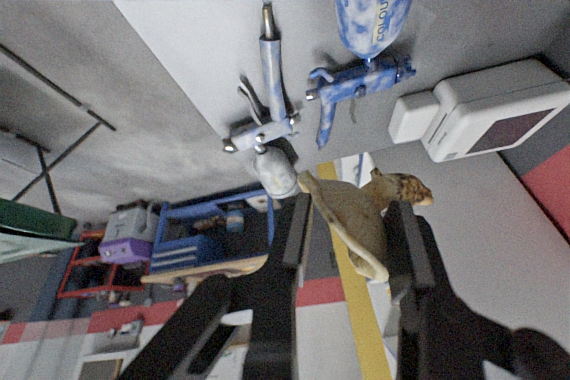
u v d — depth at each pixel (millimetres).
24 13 878
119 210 2258
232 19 263
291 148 494
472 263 413
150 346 54
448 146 382
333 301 2001
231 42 285
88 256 2646
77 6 878
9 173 1709
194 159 1819
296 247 72
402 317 70
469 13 288
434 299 57
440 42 317
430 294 58
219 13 256
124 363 2072
